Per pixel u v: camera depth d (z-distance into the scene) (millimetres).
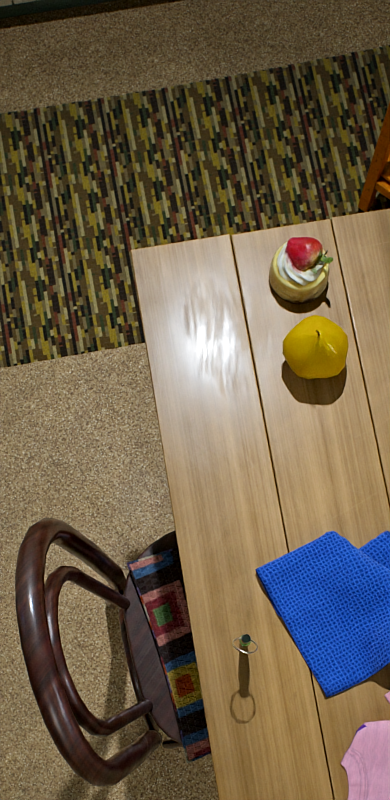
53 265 1897
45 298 1884
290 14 1998
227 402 1054
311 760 979
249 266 1084
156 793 1705
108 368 1859
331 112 1948
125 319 1872
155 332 1071
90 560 1170
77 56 1990
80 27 2003
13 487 1817
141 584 1297
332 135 1938
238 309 1074
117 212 1916
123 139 1946
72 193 1926
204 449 1044
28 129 1955
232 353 1065
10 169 1939
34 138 1951
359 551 999
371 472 1036
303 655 997
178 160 1935
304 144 1936
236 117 1950
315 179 1921
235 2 2006
